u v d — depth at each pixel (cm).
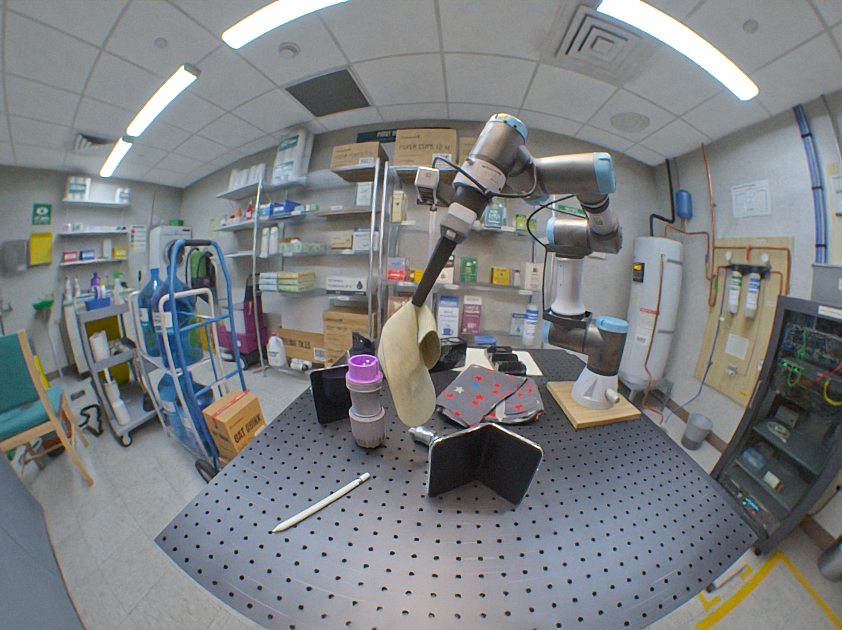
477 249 199.2
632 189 166.5
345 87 121.1
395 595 12.1
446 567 16.0
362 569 14.9
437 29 69.1
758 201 44.1
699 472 17.9
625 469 26.4
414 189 195.0
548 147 172.4
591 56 62.6
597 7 27.8
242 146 173.3
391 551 18.0
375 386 34.8
